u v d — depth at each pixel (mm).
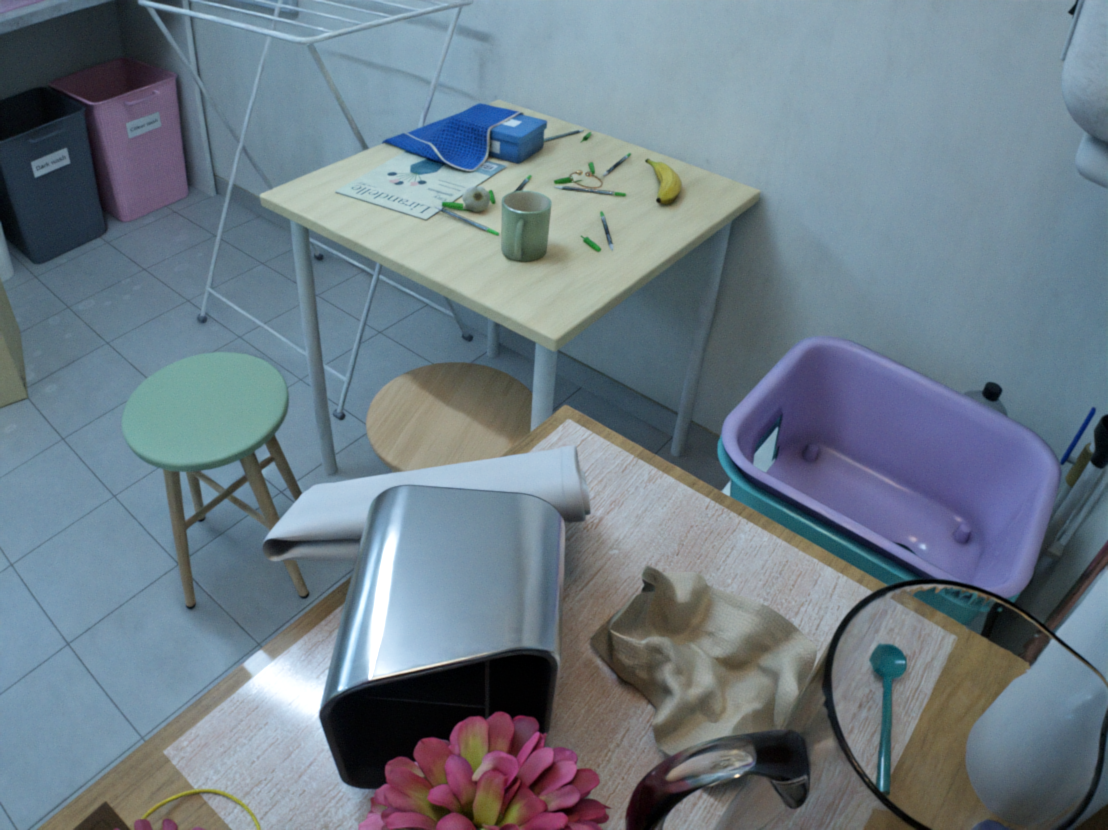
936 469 1228
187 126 2828
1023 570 912
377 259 1296
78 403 2029
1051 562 1310
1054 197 1213
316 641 564
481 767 300
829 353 1255
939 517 1236
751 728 515
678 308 1877
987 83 1191
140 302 2401
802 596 625
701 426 2015
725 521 682
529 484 553
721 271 1684
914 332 1520
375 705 511
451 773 301
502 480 583
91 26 2714
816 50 1355
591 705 543
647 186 1537
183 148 2931
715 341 1856
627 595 617
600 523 671
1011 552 989
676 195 1472
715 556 652
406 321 2402
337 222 1352
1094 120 660
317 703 527
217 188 2971
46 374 2110
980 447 1167
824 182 1484
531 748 306
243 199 2882
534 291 1223
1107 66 619
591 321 1201
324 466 1893
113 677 1442
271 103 2480
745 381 1859
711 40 1474
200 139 2811
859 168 1424
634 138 1708
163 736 494
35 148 2314
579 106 1753
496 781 293
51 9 2044
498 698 534
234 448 1328
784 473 1291
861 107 1359
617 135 1731
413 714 519
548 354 1217
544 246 1283
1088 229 1199
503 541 471
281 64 2344
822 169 1473
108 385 2093
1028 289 1324
